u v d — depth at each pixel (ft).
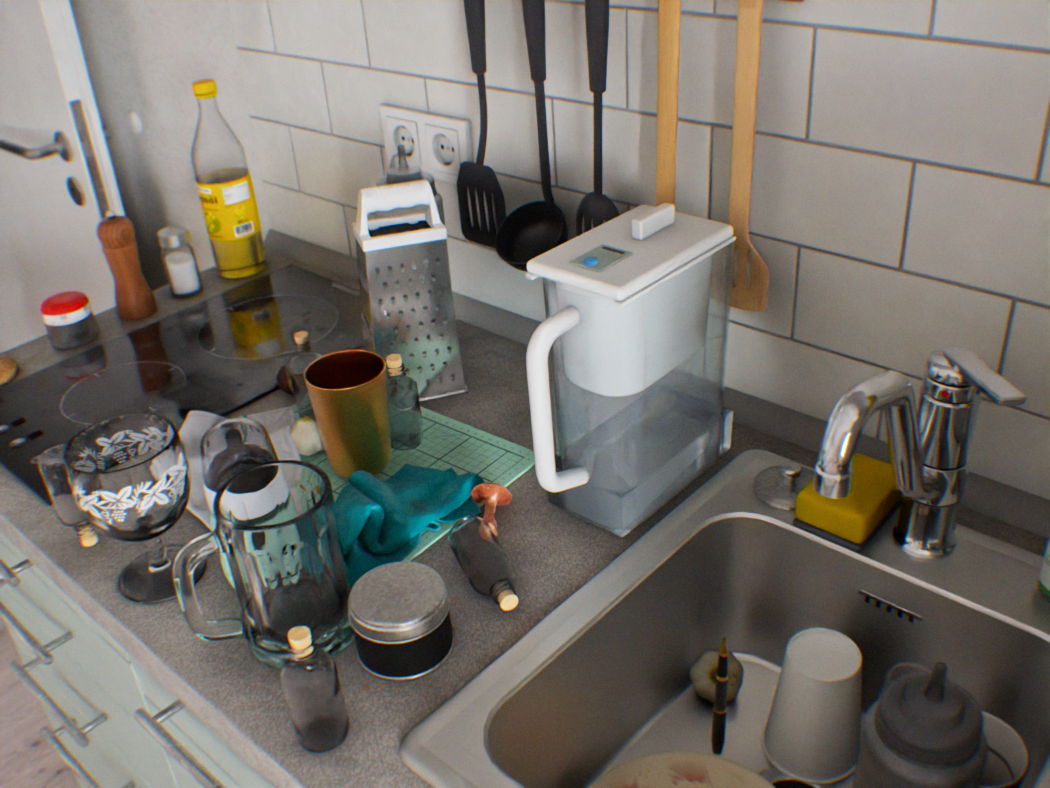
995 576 2.712
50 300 4.246
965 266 2.752
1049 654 2.516
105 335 4.382
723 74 3.013
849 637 2.948
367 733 2.401
